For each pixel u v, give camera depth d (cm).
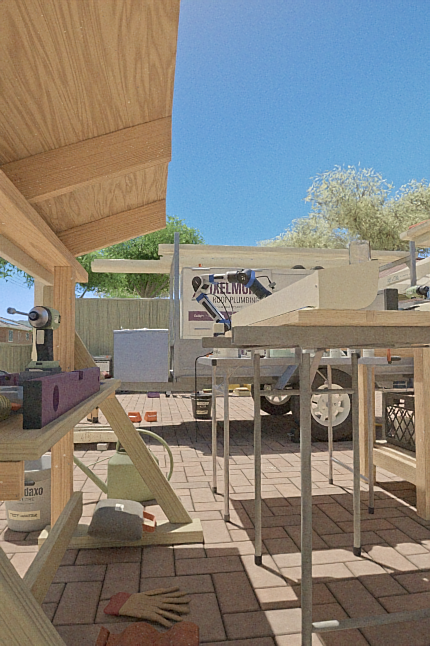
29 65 76.2
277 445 338.6
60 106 91.3
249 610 118.7
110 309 836.9
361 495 215.7
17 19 65.4
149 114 107.6
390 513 190.0
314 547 157.8
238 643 104.1
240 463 283.0
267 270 368.5
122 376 375.2
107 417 169.4
